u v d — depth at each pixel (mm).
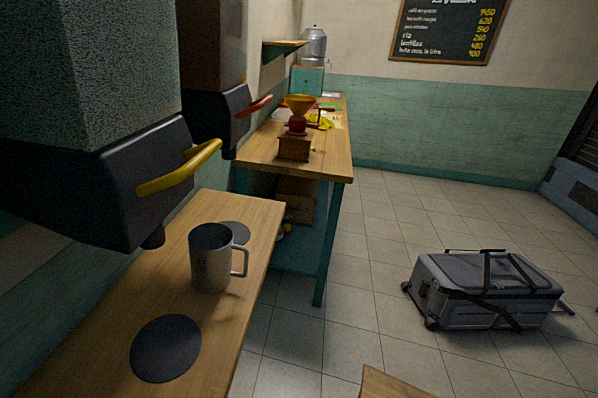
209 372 520
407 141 3380
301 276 1947
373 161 3570
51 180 326
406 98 3201
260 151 1556
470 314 1560
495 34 2767
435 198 2998
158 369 518
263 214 982
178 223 915
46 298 513
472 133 3172
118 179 308
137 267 739
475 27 2783
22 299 470
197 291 680
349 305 1752
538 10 2646
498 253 1590
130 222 333
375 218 2614
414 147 3387
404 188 3169
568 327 1700
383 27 2992
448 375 1417
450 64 2972
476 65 2920
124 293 665
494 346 1566
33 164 323
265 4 1662
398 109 3267
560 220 2732
